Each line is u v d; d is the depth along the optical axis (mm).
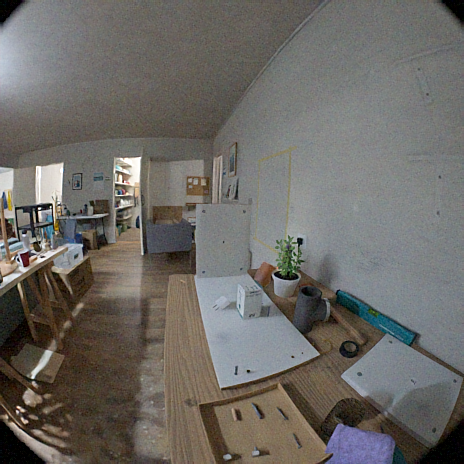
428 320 270
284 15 618
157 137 3557
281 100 1124
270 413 215
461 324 143
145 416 505
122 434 332
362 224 603
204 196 4134
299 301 479
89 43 611
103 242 3557
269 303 627
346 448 58
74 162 3025
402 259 419
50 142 2392
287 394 249
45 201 3841
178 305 612
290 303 649
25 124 1250
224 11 628
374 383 211
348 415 151
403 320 366
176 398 245
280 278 697
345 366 308
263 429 178
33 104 957
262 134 1479
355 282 619
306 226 968
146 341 1132
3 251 579
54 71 693
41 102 1025
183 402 238
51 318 730
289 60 932
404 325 356
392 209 466
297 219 1052
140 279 2164
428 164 307
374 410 147
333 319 519
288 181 1134
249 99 1732
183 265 2793
